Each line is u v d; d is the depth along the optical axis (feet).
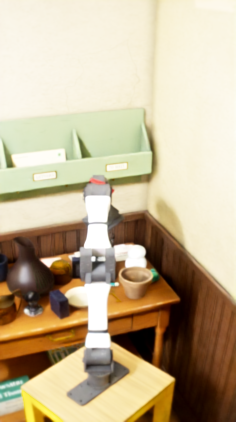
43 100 5.569
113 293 5.878
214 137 4.888
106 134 6.028
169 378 4.744
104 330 4.435
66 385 4.644
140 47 5.635
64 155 5.946
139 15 5.426
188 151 5.447
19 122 5.563
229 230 4.959
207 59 4.705
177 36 5.145
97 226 4.417
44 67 5.373
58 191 6.202
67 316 5.476
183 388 6.712
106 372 4.501
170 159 5.900
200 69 4.864
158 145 6.134
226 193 4.883
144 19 5.471
